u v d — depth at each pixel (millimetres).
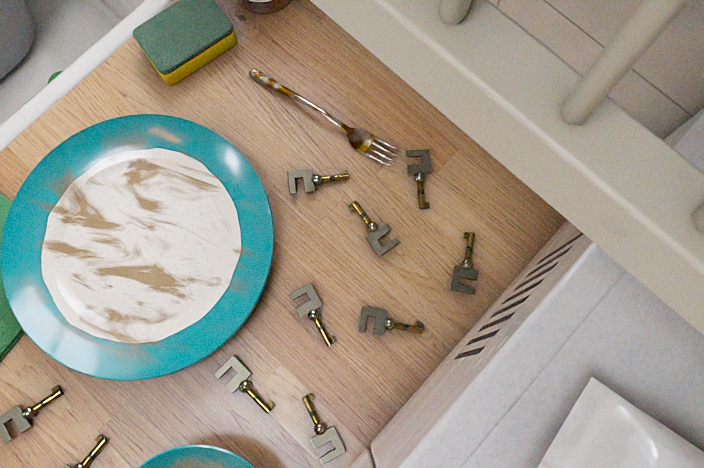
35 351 615
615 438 301
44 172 627
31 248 613
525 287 484
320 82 686
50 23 954
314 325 622
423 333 621
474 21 165
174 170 644
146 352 590
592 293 359
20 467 589
